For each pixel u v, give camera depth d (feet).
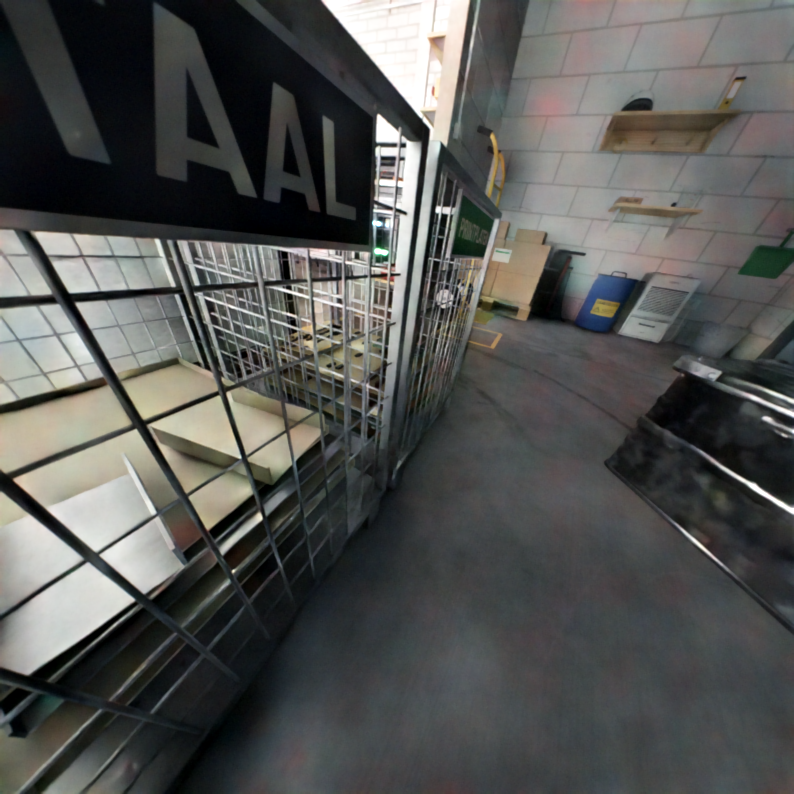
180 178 0.288
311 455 1.211
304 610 1.189
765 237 6.188
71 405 1.204
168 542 0.649
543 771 0.902
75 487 0.876
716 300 7.011
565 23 6.111
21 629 0.549
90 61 0.215
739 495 1.574
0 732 0.527
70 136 0.218
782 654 1.299
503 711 1.008
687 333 7.568
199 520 0.488
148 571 0.665
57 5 0.195
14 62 0.188
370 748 0.893
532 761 0.916
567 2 5.969
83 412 1.177
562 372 4.326
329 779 0.832
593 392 3.788
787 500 1.403
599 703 1.063
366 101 0.478
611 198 7.046
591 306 7.509
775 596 1.446
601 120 6.518
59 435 1.050
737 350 7.003
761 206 6.017
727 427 1.620
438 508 1.750
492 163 7.843
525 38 6.482
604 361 5.196
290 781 0.820
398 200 6.104
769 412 1.439
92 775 0.663
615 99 6.277
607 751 0.959
